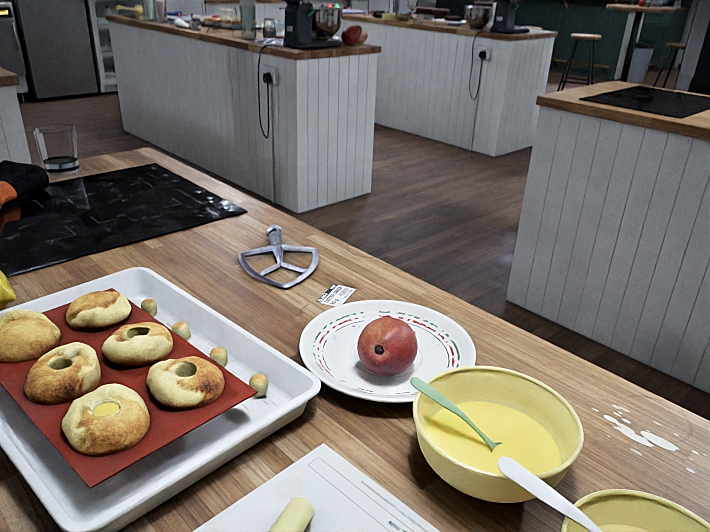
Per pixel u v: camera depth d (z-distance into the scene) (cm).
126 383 60.9
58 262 92.1
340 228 341.0
